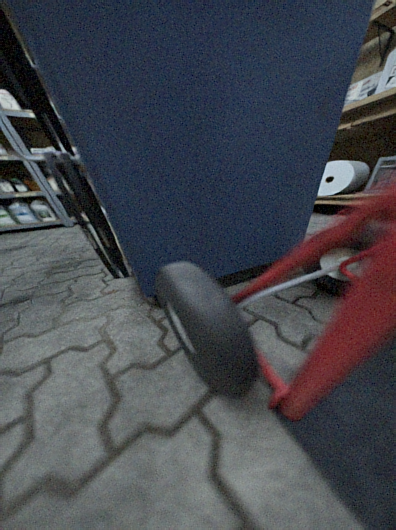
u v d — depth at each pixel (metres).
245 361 0.164
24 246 1.275
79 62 0.189
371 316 0.086
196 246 0.389
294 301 0.470
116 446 0.221
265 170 0.360
